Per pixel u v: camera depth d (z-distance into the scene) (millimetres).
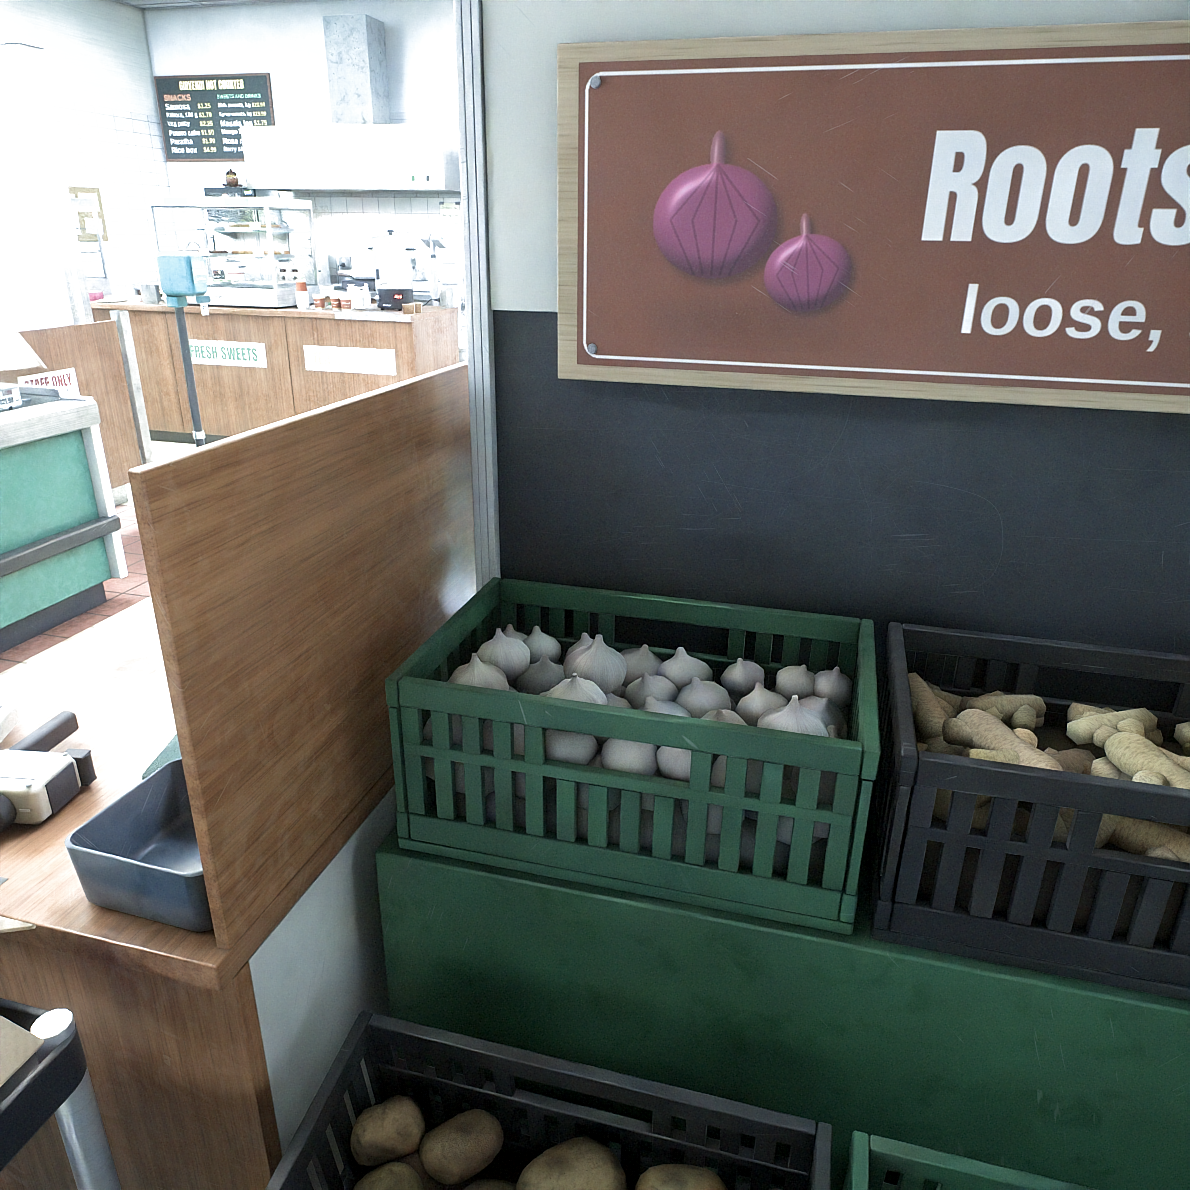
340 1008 829
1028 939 659
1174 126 664
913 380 775
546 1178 696
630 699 827
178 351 5785
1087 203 695
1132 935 638
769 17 721
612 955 758
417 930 808
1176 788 598
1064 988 656
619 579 948
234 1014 674
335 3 7028
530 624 946
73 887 710
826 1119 762
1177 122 663
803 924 707
